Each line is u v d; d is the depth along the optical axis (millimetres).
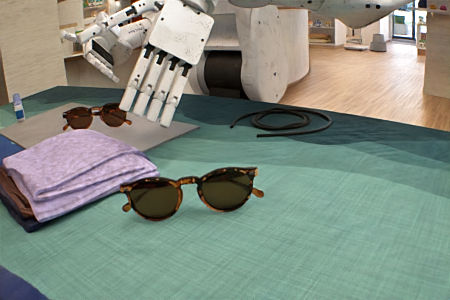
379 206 382
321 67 5795
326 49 8048
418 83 4737
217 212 387
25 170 393
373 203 389
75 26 3342
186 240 342
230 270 302
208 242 339
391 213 368
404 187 417
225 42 841
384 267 294
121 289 279
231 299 271
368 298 263
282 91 909
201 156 524
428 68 4024
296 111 704
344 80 4836
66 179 389
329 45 8039
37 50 1824
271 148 540
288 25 3939
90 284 283
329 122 624
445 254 300
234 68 842
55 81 1998
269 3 569
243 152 531
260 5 578
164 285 285
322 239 336
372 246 321
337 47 8168
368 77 5038
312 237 340
